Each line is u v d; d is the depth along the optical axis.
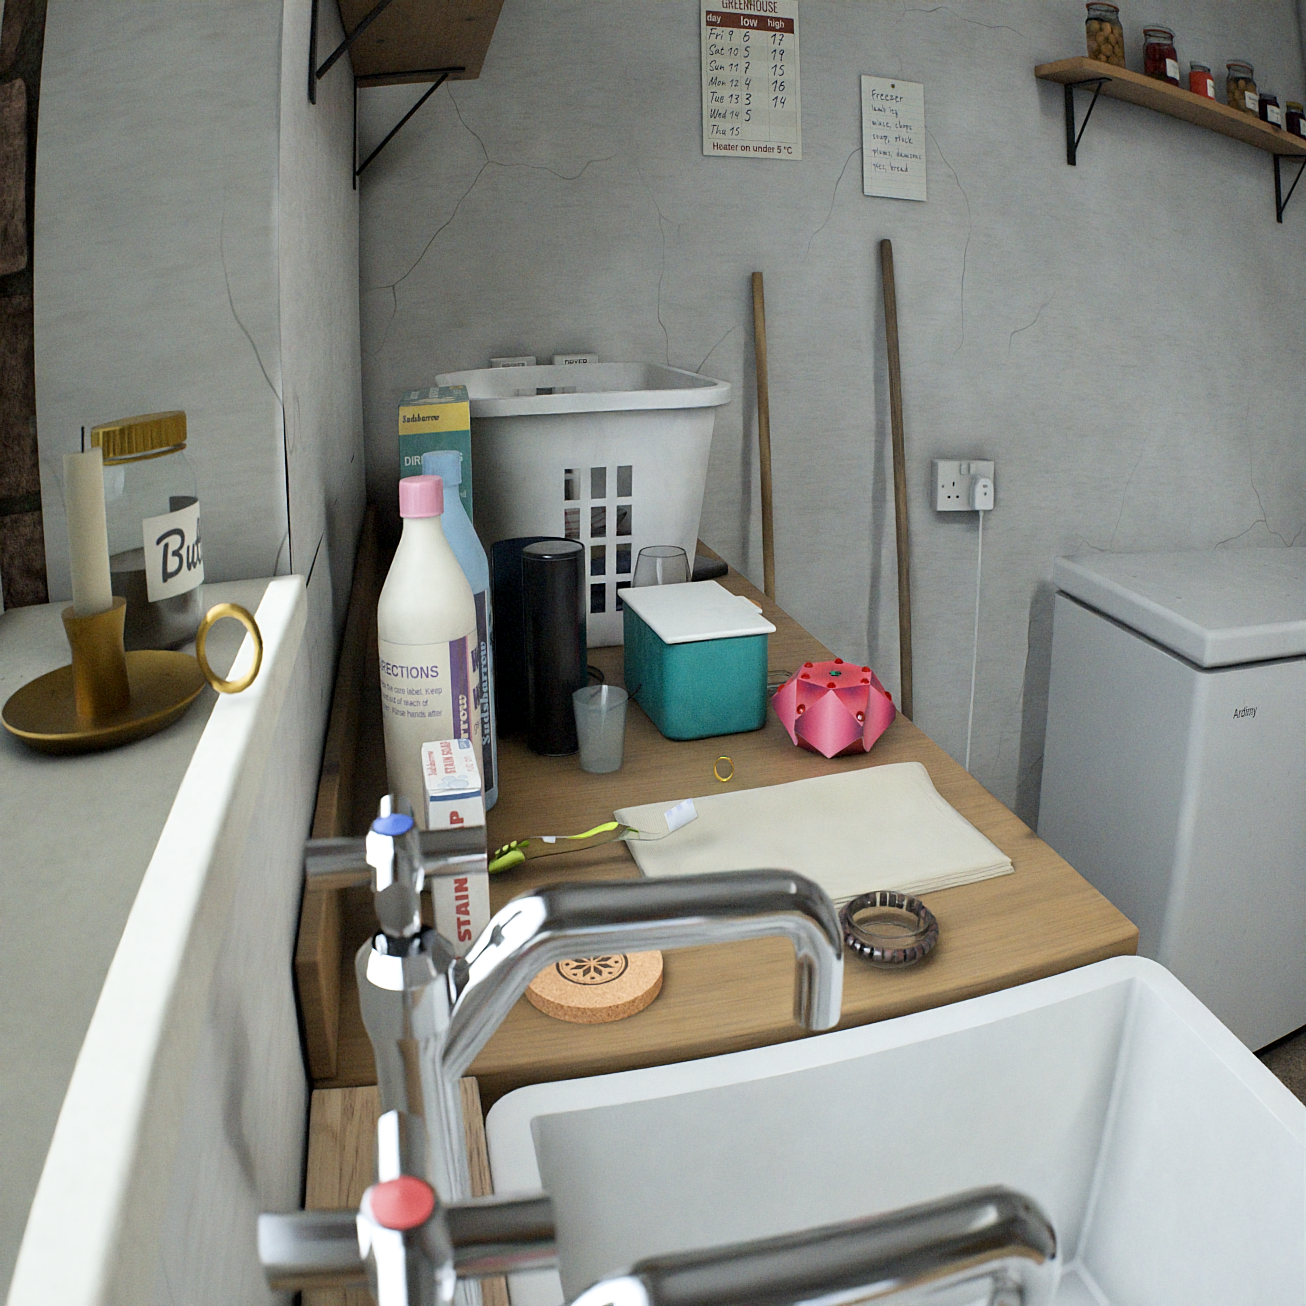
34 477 0.700
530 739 1.120
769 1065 0.672
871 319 2.142
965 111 2.085
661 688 1.140
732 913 0.412
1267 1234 0.544
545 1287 0.506
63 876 0.343
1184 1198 0.645
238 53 0.667
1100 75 1.951
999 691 2.395
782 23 1.965
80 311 0.677
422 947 0.419
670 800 1.011
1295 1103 0.557
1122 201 2.212
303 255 0.873
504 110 1.899
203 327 0.704
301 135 0.831
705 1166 0.668
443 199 1.913
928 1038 0.688
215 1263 0.331
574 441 1.337
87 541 0.466
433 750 0.762
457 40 1.428
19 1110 0.227
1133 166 2.198
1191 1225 0.633
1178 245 2.266
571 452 1.340
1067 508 2.337
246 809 0.447
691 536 1.442
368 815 0.985
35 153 0.651
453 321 1.965
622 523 1.863
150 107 0.658
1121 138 2.175
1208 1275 0.604
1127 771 1.987
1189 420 2.374
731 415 2.121
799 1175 0.687
